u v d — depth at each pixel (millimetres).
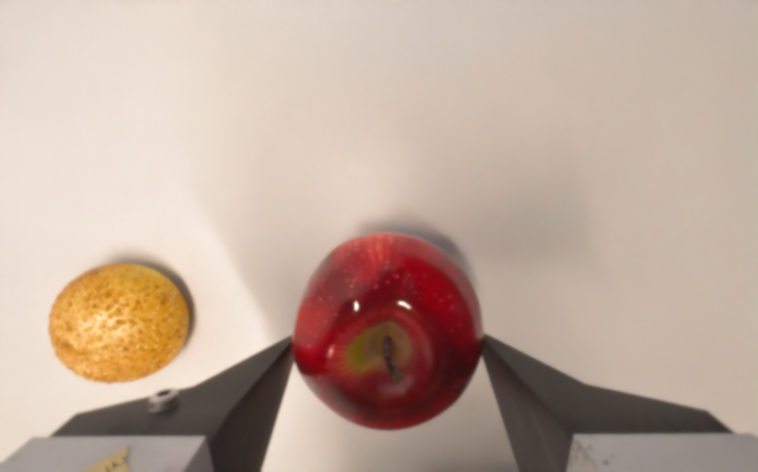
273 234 175
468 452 185
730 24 142
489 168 160
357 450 191
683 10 143
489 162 160
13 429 210
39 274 191
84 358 154
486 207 163
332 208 170
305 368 99
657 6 144
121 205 179
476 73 154
